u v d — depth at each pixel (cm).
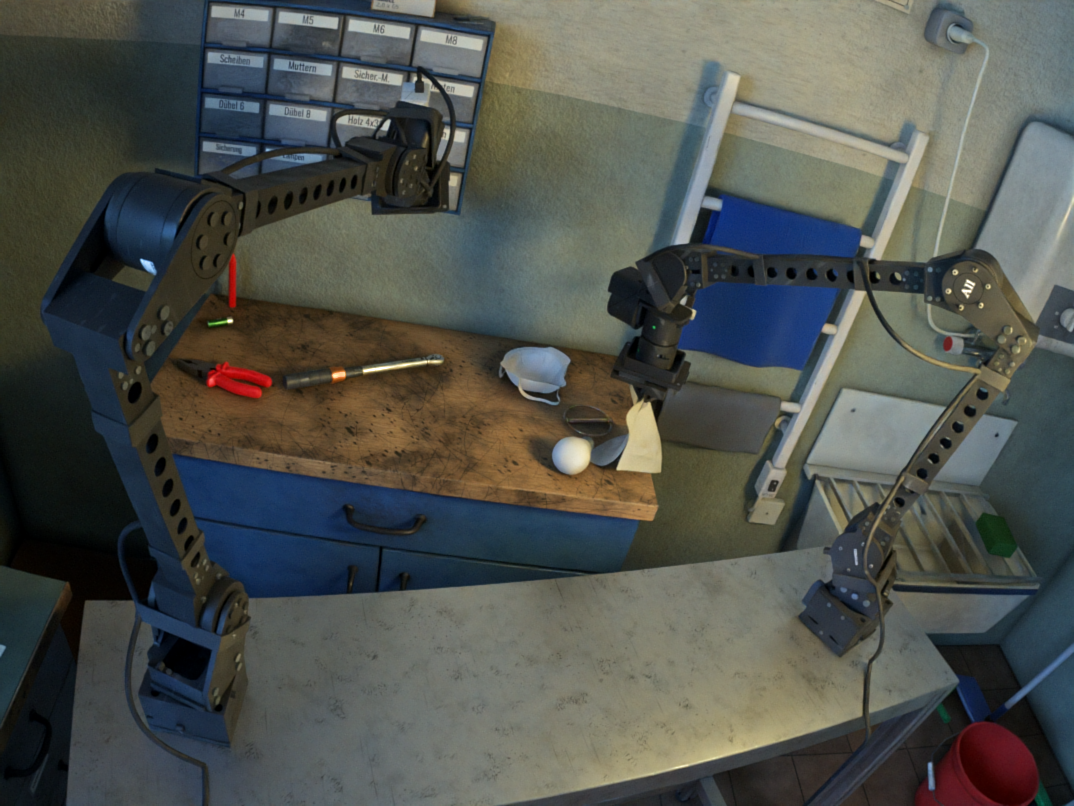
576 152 133.1
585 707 86.4
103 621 78.6
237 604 67.5
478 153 132.3
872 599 97.2
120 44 114.0
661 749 83.3
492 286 147.8
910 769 186.2
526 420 131.7
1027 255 126.4
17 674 81.0
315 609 89.4
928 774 170.5
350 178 71.5
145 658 76.6
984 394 84.4
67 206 130.5
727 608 104.9
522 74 124.5
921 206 141.6
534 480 118.9
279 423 116.2
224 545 124.8
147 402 48.4
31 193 127.8
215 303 140.9
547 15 118.8
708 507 184.6
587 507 119.4
